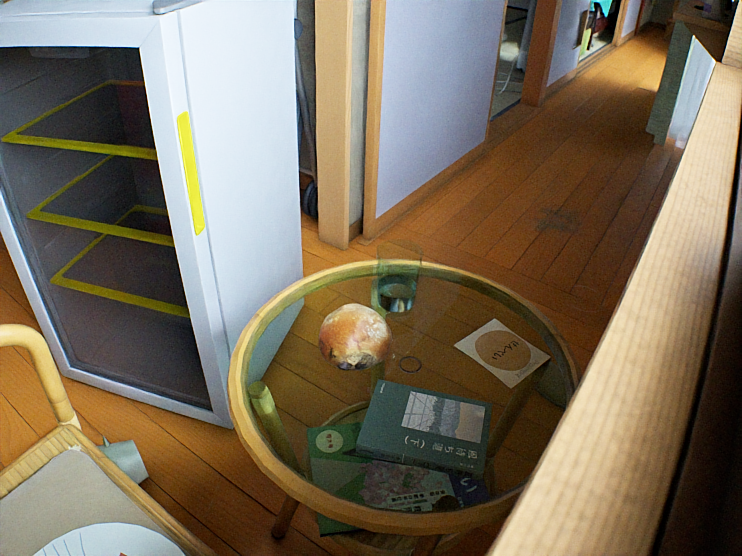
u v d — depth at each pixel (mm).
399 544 809
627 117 2891
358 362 719
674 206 352
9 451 1081
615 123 2795
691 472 180
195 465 1098
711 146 449
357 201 1727
